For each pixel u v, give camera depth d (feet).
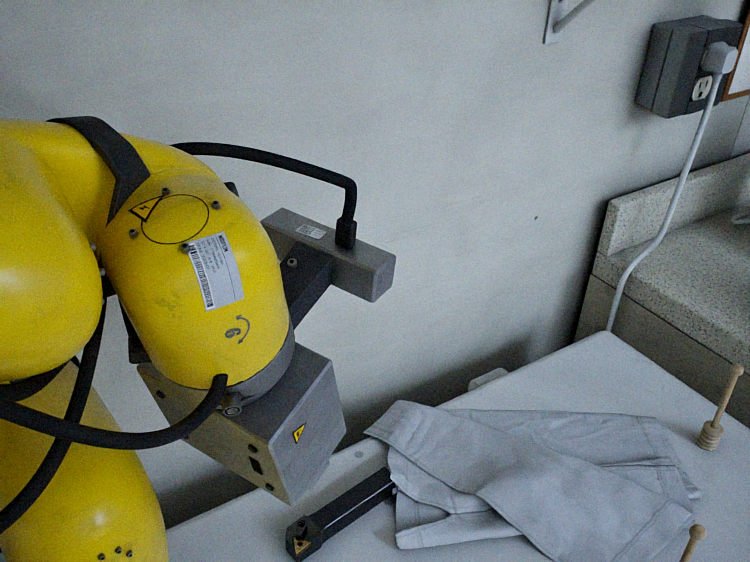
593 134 2.961
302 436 1.407
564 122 2.824
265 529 2.214
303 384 1.364
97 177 1.158
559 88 2.713
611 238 3.219
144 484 1.272
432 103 2.405
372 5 2.098
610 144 3.059
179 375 1.205
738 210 3.691
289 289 1.460
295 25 1.995
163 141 1.947
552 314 3.462
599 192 3.185
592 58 2.733
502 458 2.424
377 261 1.485
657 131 3.204
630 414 2.687
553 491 2.294
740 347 2.828
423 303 2.887
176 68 1.869
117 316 2.134
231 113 2.018
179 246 1.060
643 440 2.572
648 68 2.898
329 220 2.406
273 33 1.970
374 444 2.516
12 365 0.920
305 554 2.123
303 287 1.459
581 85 2.773
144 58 1.811
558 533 2.216
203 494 2.720
